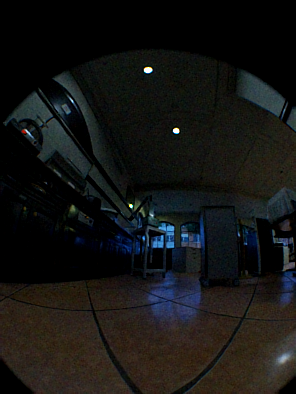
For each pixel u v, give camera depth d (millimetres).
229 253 998
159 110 1260
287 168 1347
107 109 1081
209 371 103
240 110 693
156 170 3286
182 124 1584
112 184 2493
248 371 57
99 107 974
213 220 1114
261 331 164
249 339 158
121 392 58
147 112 1315
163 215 6613
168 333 283
